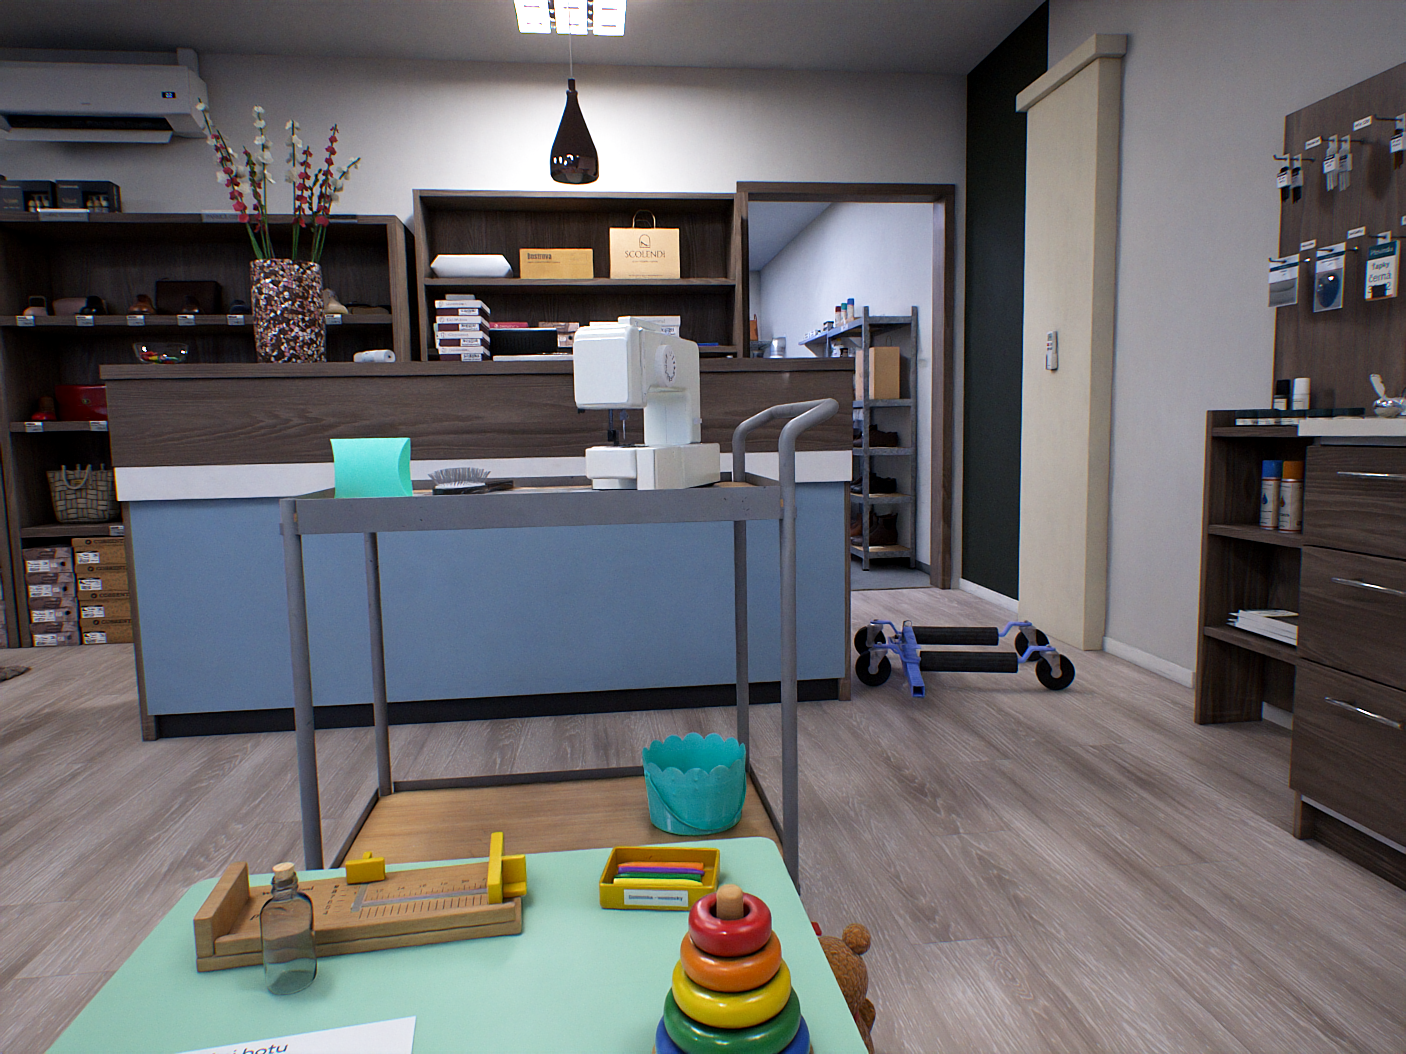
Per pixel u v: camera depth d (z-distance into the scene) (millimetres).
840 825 2082
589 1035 680
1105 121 3397
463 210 4471
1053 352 3734
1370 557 1739
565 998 725
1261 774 2330
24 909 1781
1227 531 2568
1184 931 1625
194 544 2713
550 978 752
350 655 2803
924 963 1544
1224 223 2864
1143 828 2037
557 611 2868
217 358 4400
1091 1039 1346
